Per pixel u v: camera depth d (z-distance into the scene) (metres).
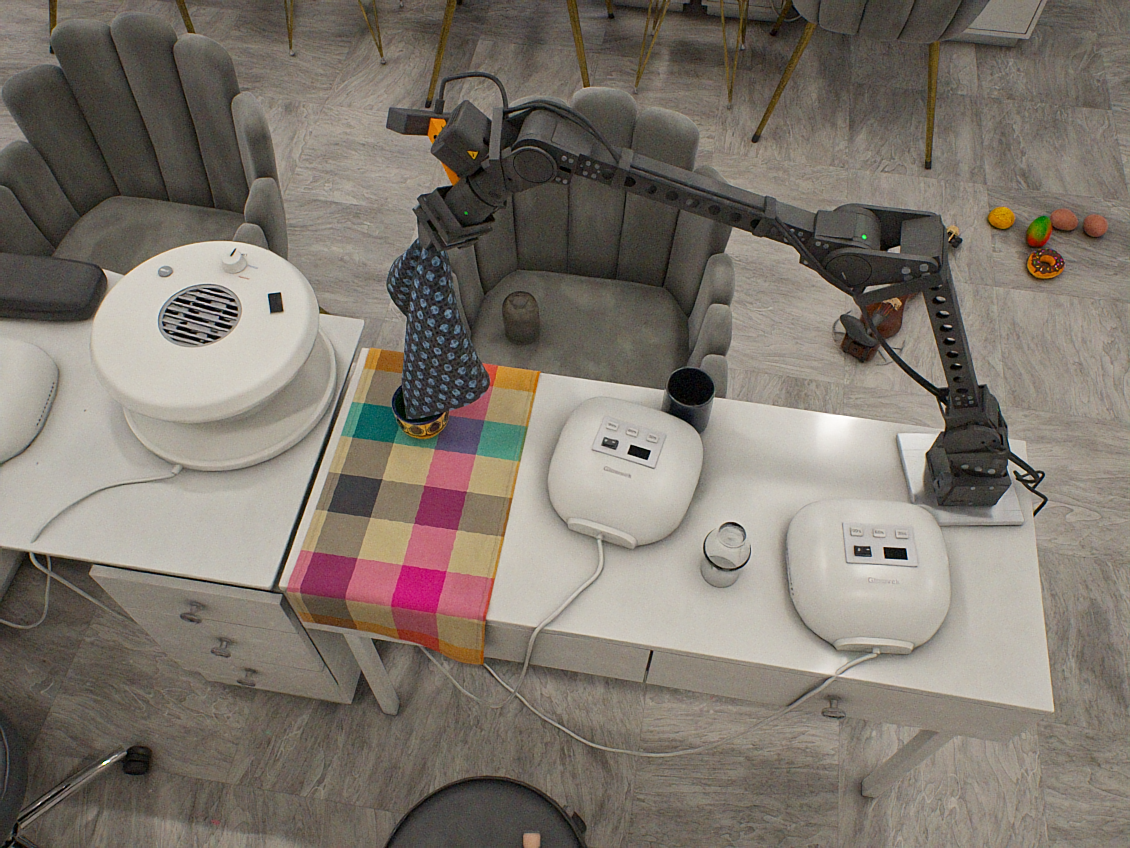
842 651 1.391
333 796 2.003
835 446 1.576
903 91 3.208
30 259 1.694
